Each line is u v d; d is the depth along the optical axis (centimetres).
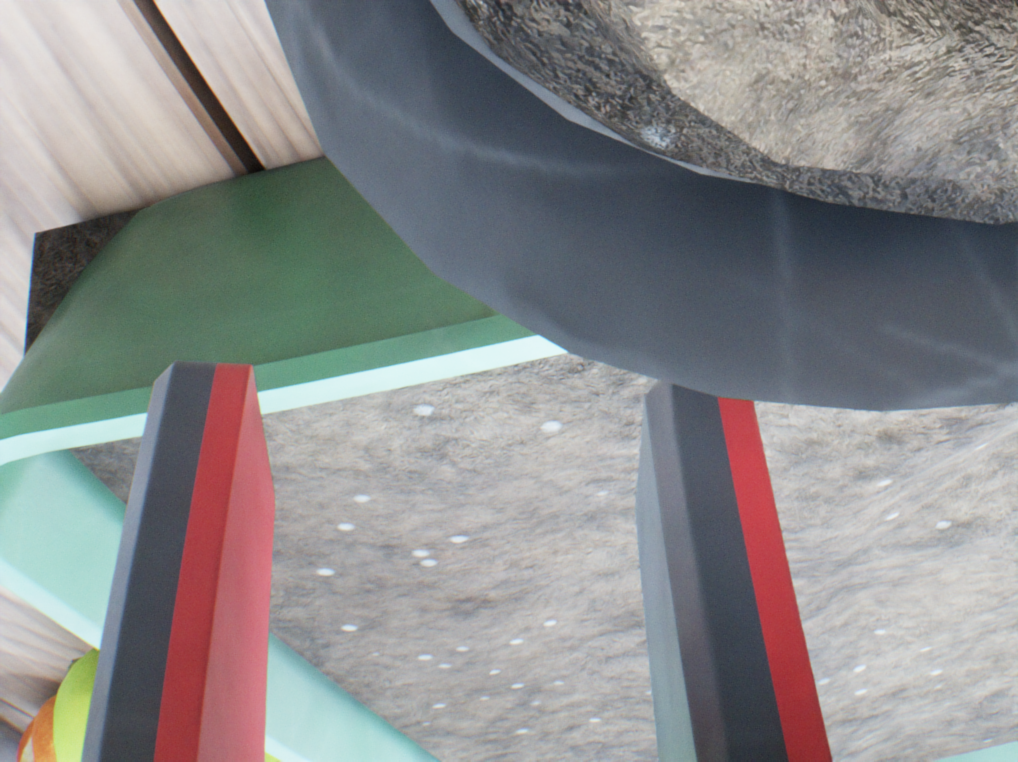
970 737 43.0
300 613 27.7
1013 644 37.4
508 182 11.0
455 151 10.6
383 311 20.2
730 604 11.4
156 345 20.4
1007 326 13.2
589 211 11.8
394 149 9.7
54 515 23.1
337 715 32.5
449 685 31.7
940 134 11.8
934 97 11.6
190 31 21.7
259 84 22.8
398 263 21.1
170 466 11.7
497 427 23.3
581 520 27.0
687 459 12.8
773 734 10.3
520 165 11.3
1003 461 28.3
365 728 33.8
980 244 13.7
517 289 10.6
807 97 10.9
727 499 12.4
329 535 25.3
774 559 11.9
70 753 33.3
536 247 11.0
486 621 29.3
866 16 10.7
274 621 27.8
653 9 9.9
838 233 13.3
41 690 40.1
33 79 21.7
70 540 23.5
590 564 28.6
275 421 21.9
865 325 12.9
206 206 23.1
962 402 12.7
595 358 11.1
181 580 10.6
